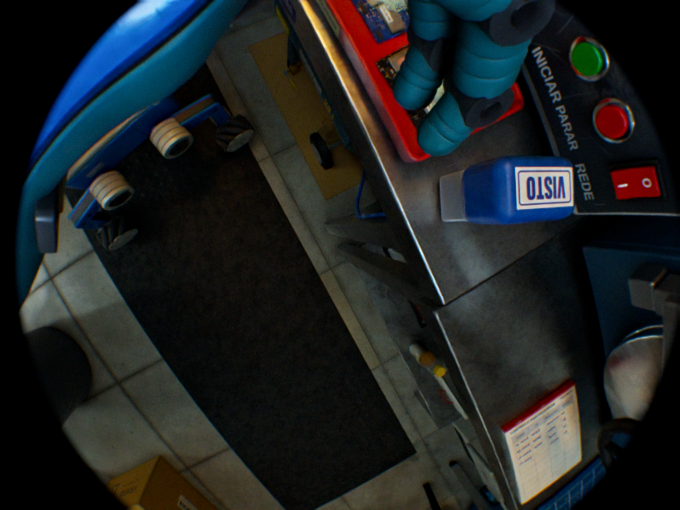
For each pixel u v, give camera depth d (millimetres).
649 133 137
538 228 240
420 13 66
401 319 926
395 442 1221
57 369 753
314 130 1000
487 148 221
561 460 322
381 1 185
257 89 945
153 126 654
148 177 905
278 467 1126
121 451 988
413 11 68
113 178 653
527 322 286
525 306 283
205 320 1000
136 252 926
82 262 892
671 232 208
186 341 994
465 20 55
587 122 175
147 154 895
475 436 1048
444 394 997
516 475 306
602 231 295
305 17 184
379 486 1243
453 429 1282
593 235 292
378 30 188
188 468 1053
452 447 1296
